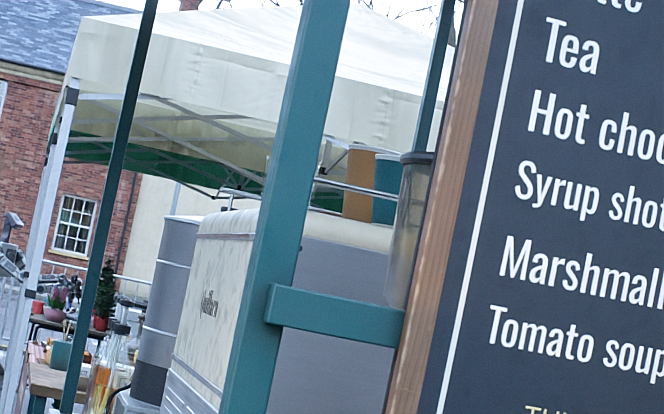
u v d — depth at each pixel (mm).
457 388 1085
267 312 1076
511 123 1097
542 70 1103
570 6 1109
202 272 2051
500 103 1095
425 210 1121
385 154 1943
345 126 6594
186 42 6433
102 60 6348
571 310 1106
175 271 2818
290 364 1618
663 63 1126
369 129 6620
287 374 1617
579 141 1109
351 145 2137
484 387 1090
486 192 1092
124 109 3511
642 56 1122
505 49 1097
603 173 1113
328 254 1629
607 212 1114
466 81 1090
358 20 7891
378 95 6627
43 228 6296
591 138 1112
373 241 1645
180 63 6427
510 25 1098
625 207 1117
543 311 1101
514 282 1096
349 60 7170
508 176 1096
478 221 1090
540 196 1102
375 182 1960
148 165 12471
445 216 1085
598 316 1111
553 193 1104
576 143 1109
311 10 1104
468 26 1092
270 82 6514
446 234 1085
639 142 1121
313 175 1103
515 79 1098
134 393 2843
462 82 1089
